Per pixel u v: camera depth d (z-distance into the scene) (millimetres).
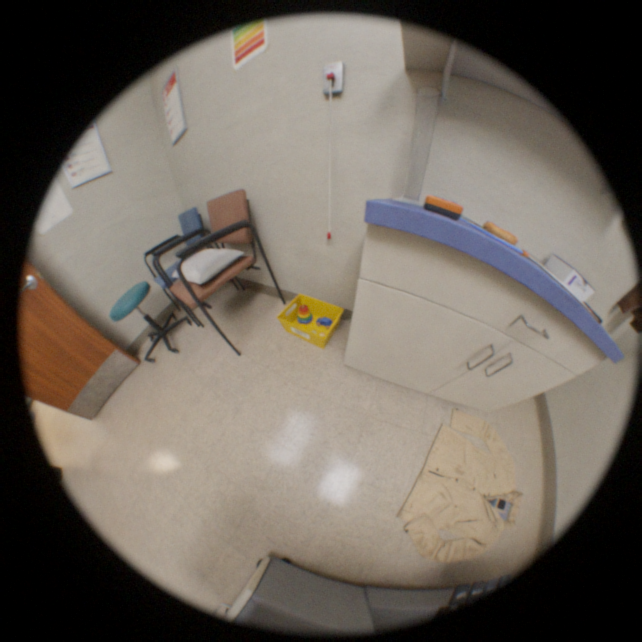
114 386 452
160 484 244
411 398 663
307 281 905
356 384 726
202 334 906
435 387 509
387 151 281
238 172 472
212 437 495
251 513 296
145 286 536
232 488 357
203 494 298
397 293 305
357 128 246
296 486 408
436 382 481
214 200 540
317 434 566
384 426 583
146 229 561
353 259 668
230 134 302
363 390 705
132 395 499
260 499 348
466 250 157
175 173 492
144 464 270
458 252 184
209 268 528
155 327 705
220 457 441
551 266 180
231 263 686
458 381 417
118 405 409
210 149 363
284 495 375
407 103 131
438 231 162
